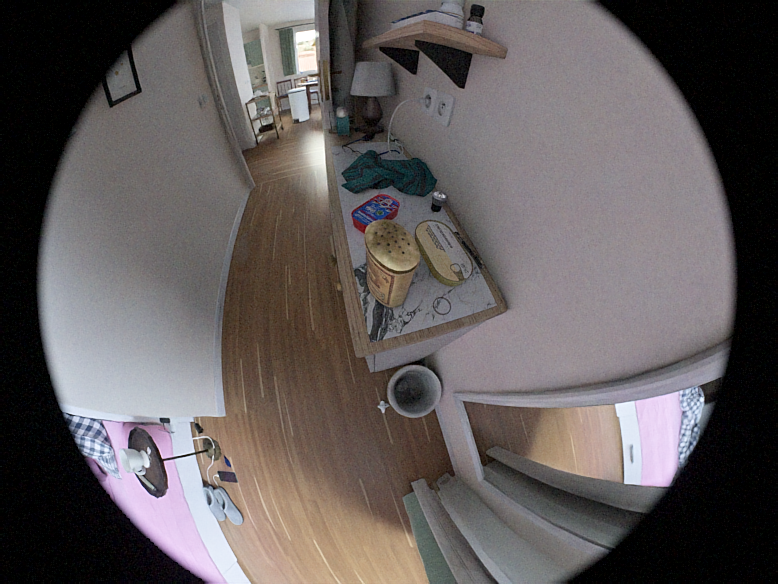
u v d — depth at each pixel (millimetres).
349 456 746
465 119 307
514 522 236
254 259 1274
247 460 639
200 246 897
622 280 123
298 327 1066
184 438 541
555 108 134
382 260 219
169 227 617
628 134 65
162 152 467
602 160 110
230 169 1262
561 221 196
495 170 290
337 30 441
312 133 2504
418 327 299
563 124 136
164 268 580
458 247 358
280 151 2172
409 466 733
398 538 482
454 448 709
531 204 240
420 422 858
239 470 592
